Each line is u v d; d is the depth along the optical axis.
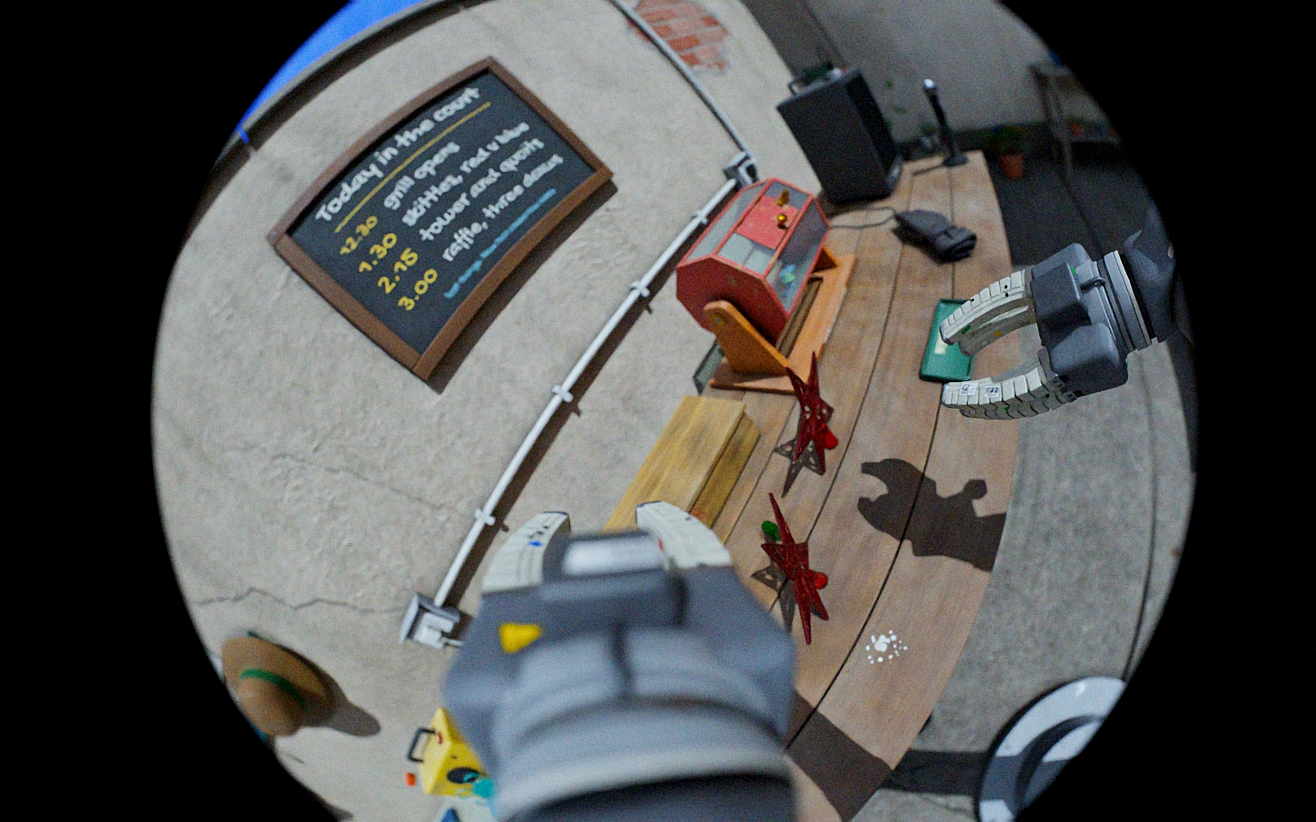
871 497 0.447
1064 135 0.664
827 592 0.409
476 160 0.492
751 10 0.890
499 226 0.558
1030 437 0.765
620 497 0.839
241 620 0.229
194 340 0.178
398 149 0.384
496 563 0.123
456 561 0.575
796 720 0.316
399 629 0.501
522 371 0.652
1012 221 1.144
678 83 0.752
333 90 0.237
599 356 0.757
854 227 0.843
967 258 0.522
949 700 0.540
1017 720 0.348
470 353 0.579
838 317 0.700
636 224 0.762
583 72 0.577
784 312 0.575
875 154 0.720
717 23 0.791
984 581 0.273
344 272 0.385
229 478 0.258
